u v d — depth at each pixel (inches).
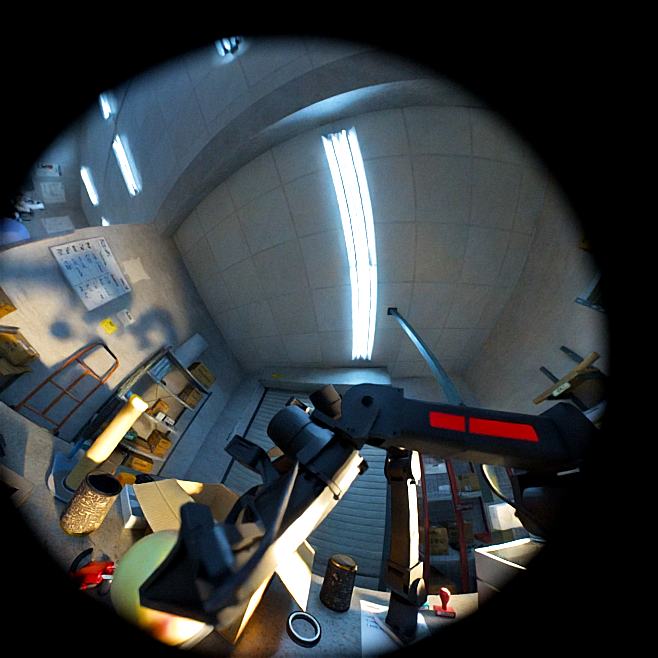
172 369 58.00
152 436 38.39
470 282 24.41
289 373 87.16
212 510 9.11
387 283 41.82
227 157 16.60
